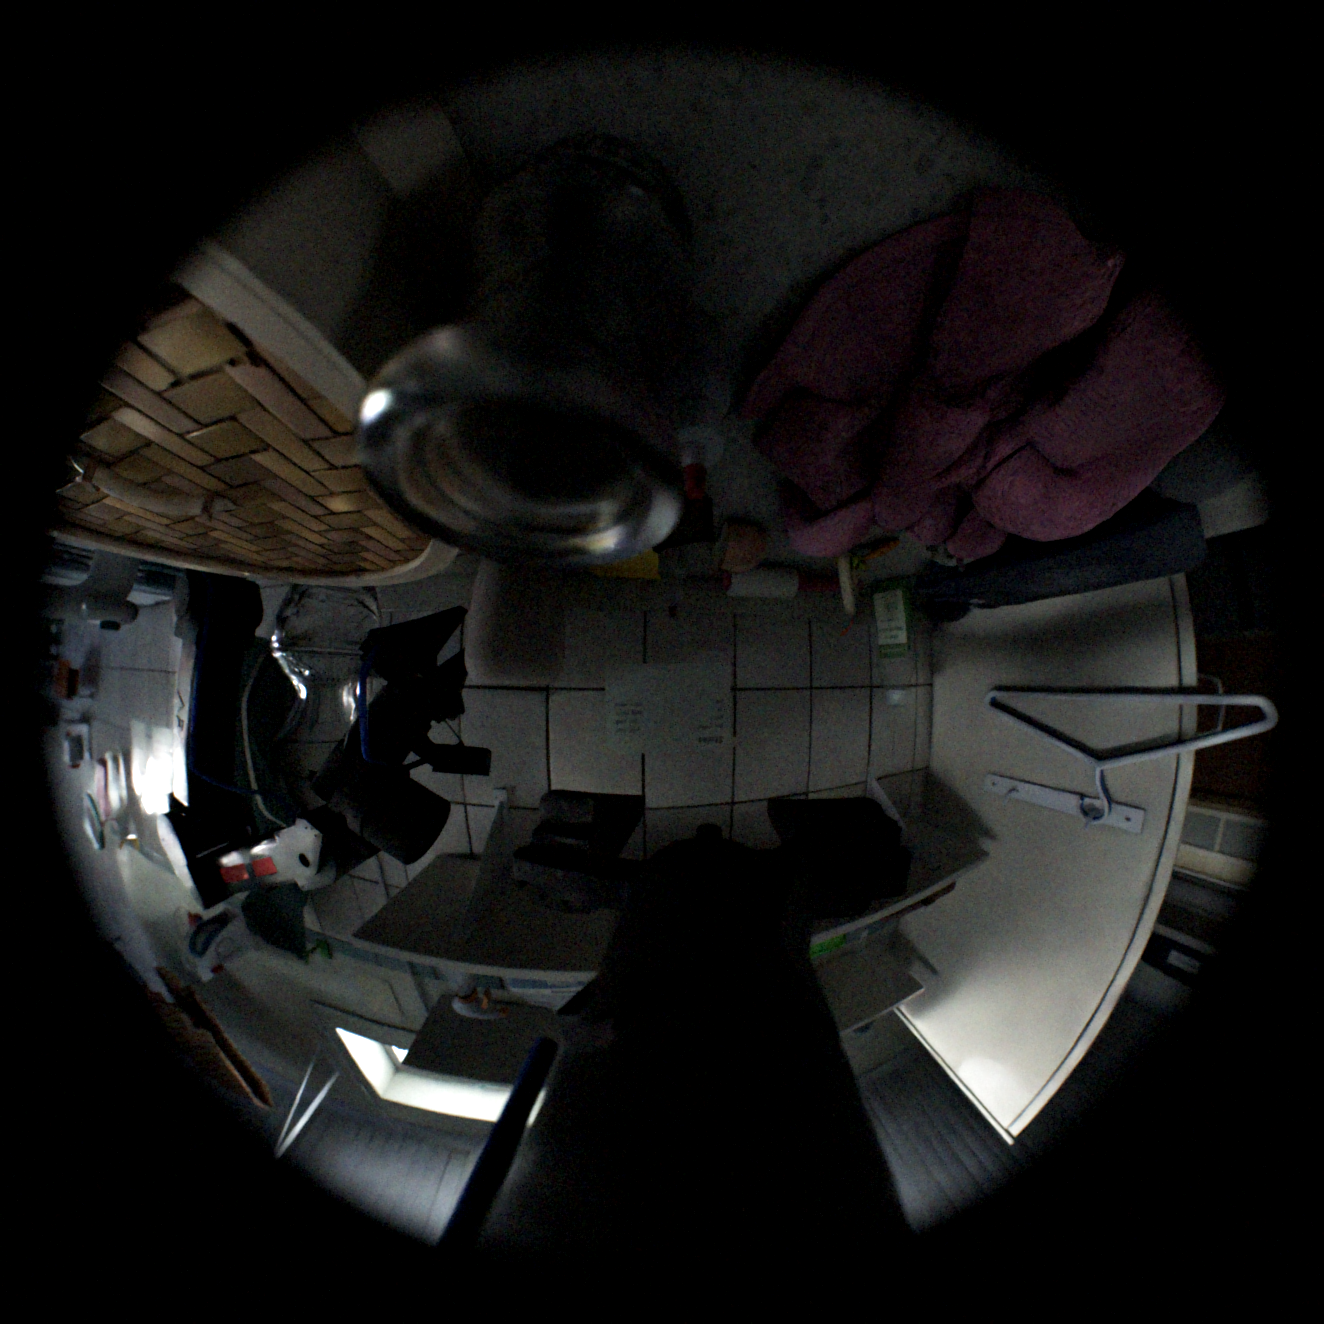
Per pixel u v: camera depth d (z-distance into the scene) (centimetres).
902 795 50.6
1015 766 32.8
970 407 7.4
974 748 41.4
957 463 9.9
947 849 35.0
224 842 12.4
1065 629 25.8
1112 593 18.6
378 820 14.3
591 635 43.3
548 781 41.2
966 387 7.4
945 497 14.1
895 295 5.7
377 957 32.4
